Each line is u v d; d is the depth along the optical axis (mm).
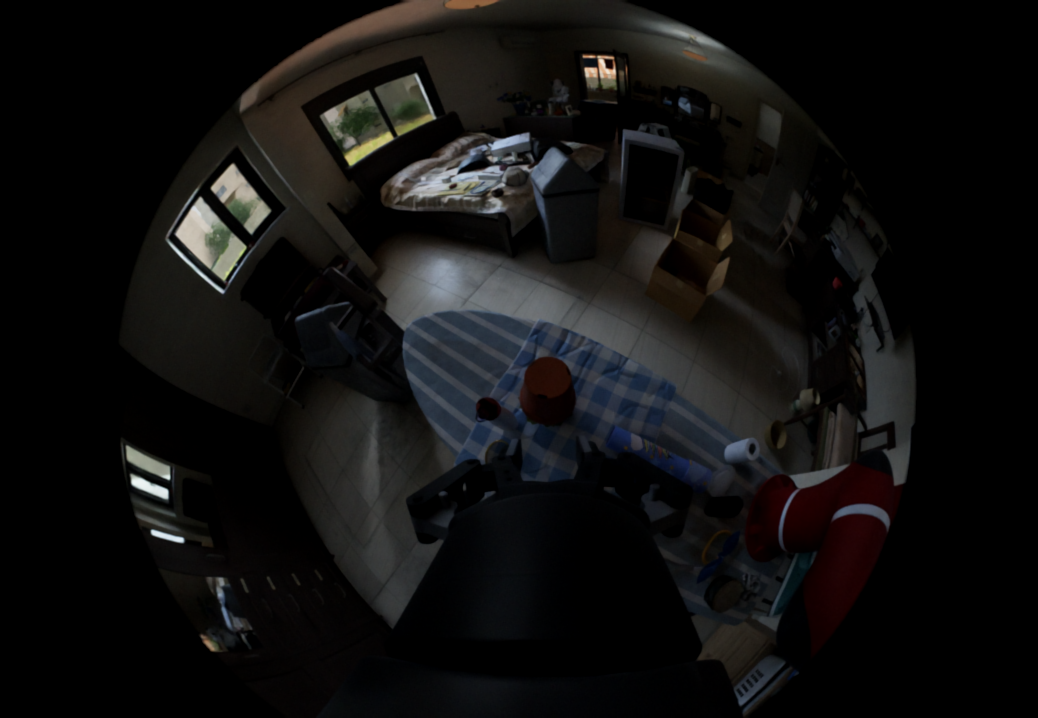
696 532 346
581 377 497
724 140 1587
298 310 1340
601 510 55
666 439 423
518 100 1826
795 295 1226
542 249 1859
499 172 1569
